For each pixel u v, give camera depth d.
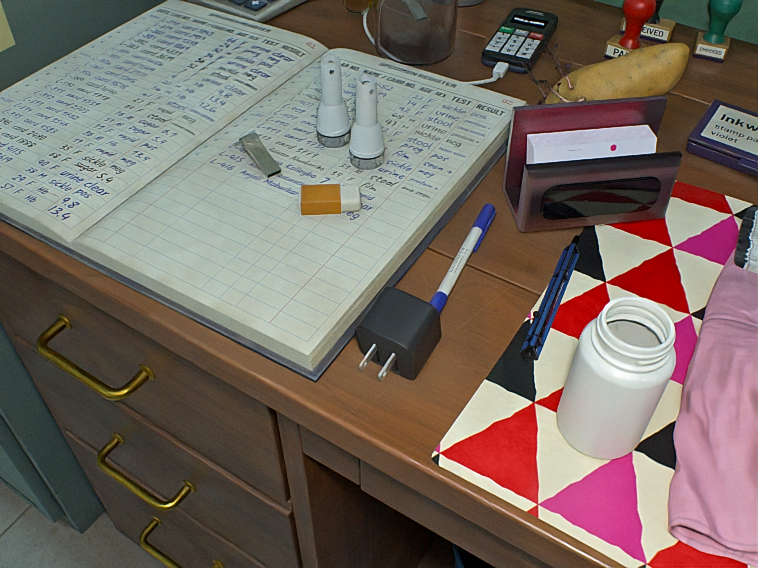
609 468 0.383
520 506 0.368
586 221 0.516
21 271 0.599
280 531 0.637
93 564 1.112
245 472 0.593
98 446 0.813
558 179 0.488
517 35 0.707
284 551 0.667
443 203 0.520
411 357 0.398
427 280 0.485
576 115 0.504
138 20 0.724
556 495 0.372
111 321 0.553
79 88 0.630
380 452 0.399
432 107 0.607
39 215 0.507
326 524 0.627
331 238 0.490
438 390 0.421
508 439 0.396
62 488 1.059
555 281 0.474
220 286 0.457
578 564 0.357
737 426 0.364
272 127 0.585
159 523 0.869
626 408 0.350
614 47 0.689
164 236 0.491
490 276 0.488
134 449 0.736
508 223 0.527
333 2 0.789
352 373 0.430
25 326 0.688
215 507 0.702
